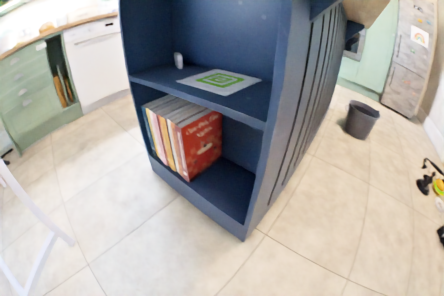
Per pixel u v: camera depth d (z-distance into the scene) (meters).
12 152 0.960
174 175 0.709
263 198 0.477
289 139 0.417
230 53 0.518
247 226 0.516
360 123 1.046
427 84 1.341
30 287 0.214
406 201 0.627
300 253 0.545
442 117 0.913
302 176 0.856
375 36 1.441
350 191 0.753
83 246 0.521
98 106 1.537
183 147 0.571
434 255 0.284
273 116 0.282
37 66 0.830
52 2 0.845
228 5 0.426
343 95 1.891
